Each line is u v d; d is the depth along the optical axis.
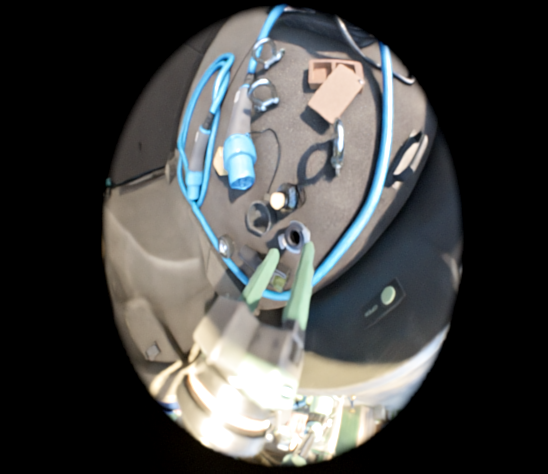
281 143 0.210
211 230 0.378
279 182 0.234
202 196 0.346
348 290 0.186
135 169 0.217
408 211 0.125
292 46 0.121
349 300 0.168
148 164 0.293
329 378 0.096
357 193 0.176
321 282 0.249
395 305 0.084
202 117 0.285
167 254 0.312
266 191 0.252
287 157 0.213
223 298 0.072
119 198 0.145
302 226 0.190
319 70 0.127
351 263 0.210
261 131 0.211
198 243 0.409
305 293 0.096
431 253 0.060
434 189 0.068
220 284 0.413
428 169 0.084
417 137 0.079
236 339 0.051
